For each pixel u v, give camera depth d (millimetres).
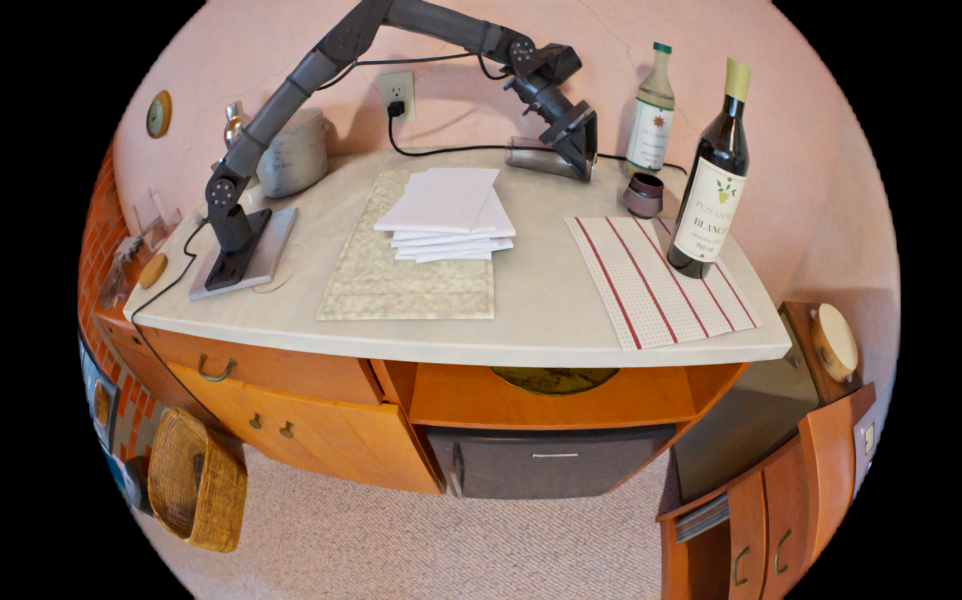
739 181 294
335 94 584
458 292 381
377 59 533
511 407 573
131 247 660
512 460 644
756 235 774
